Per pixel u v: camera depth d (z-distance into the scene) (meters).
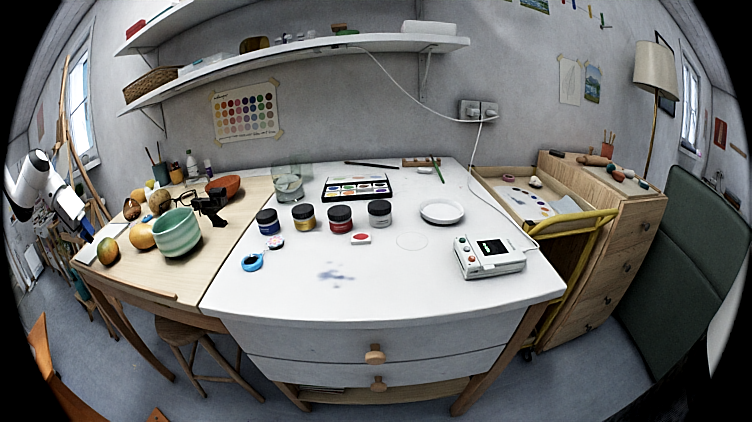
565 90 0.770
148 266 0.358
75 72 0.533
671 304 0.404
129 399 0.418
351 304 0.318
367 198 0.599
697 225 0.316
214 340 0.946
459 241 0.385
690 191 0.365
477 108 0.802
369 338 0.337
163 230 0.406
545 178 0.805
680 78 0.530
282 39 0.693
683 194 0.416
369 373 0.400
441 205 0.543
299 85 0.780
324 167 0.844
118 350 0.640
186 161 0.876
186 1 0.394
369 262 0.397
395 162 0.856
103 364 0.483
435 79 0.784
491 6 0.636
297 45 0.526
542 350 0.834
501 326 0.346
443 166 0.805
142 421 0.358
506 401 0.663
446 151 0.909
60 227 1.026
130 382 0.512
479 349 0.386
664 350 0.346
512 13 0.641
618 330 0.743
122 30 0.479
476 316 0.302
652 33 0.466
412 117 0.849
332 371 0.395
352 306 0.315
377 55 0.743
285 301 0.321
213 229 0.498
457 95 0.810
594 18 0.570
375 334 0.332
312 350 0.355
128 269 0.337
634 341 0.623
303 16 0.659
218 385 0.724
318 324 0.297
